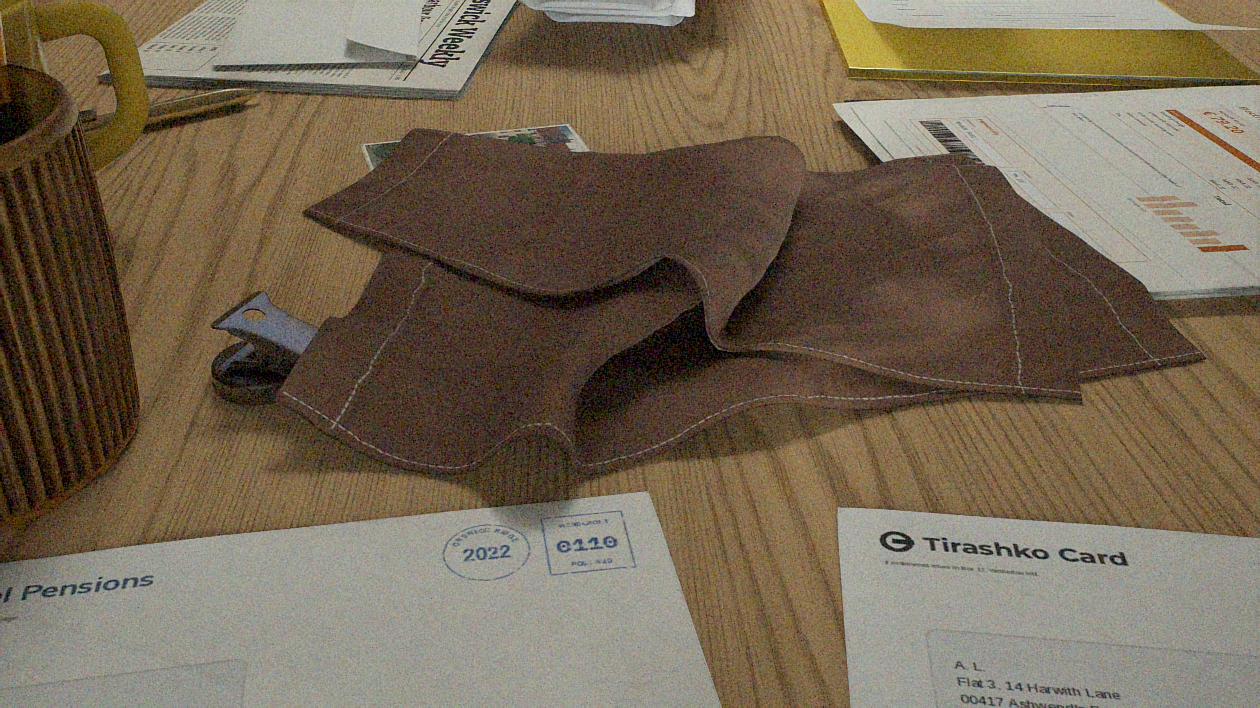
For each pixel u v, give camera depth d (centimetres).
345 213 50.0
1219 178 53.6
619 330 37.7
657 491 34.7
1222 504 34.7
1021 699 28.0
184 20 72.4
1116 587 31.4
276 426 37.1
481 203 50.4
